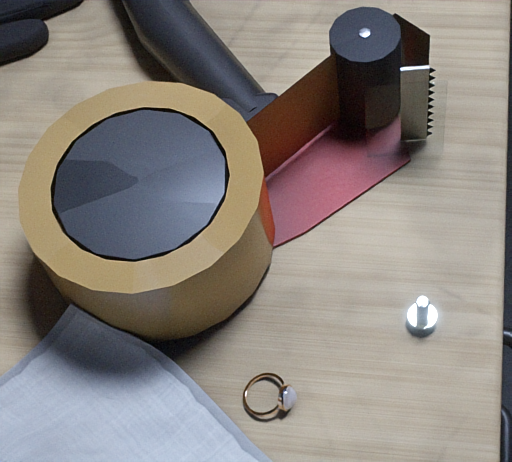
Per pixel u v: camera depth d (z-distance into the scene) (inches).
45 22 21.99
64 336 17.99
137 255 16.48
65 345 18.01
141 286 16.20
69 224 16.93
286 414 17.07
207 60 19.37
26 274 18.99
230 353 17.73
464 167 18.98
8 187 20.00
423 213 18.61
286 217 18.82
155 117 17.78
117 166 17.38
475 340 17.30
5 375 17.99
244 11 21.46
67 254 16.65
